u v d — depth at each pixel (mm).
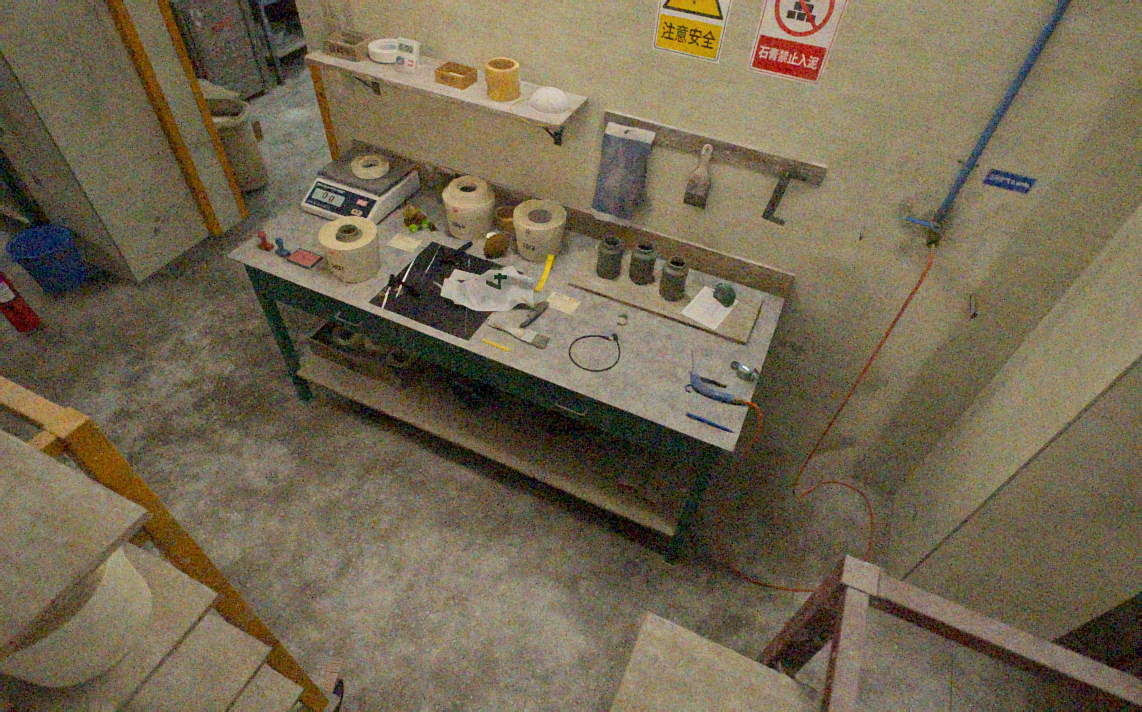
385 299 2027
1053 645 669
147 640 841
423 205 2400
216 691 1023
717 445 1699
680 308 2048
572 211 2270
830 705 616
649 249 2092
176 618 862
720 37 1695
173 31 2869
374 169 2271
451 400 2526
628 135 1933
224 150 3540
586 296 2088
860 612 681
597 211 2147
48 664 736
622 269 2171
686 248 2166
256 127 4145
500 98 1922
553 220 2130
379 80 2010
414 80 1998
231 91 4006
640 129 1924
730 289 2031
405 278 2102
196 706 1007
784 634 877
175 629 852
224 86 4325
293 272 2098
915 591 702
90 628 743
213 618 1101
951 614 686
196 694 1018
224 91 3925
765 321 2048
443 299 2041
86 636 750
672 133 1919
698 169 1946
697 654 864
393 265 2148
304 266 2109
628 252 2263
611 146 1974
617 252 2048
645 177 2064
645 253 2030
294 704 1239
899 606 694
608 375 1853
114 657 810
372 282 2083
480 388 2569
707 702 823
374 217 2252
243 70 4416
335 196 2289
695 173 1957
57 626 710
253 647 1071
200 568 1099
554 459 2357
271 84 4673
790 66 1669
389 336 2089
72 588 650
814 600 786
